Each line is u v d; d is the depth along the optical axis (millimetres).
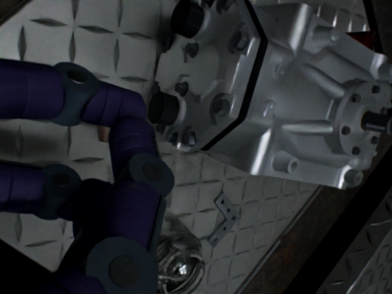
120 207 104
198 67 281
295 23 277
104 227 98
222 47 263
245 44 247
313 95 299
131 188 110
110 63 329
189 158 416
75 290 77
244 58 245
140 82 352
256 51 249
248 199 501
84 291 77
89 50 314
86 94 132
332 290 577
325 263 675
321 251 696
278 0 428
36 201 143
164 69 332
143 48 344
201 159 428
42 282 79
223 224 475
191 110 285
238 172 473
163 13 346
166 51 354
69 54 305
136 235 97
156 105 290
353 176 353
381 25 593
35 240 334
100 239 95
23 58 285
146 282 89
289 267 611
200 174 432
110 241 91
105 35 319
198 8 277
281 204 550
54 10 289
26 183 141
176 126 299
